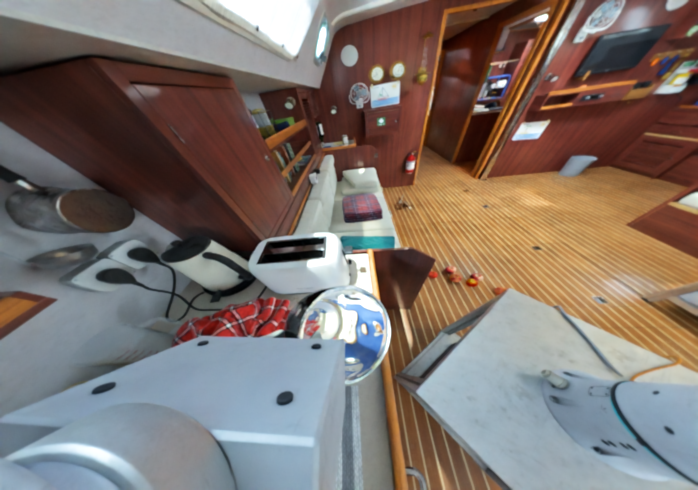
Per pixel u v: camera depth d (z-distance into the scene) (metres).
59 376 0.362
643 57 1.612
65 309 0.378
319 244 0.465
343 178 2.150
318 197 1.185
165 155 0.378
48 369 0.351
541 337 0.426
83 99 0.299
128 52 0.276
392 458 0.264
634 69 1.733
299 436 0.052
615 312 1.102
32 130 0.341
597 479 0.274
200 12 0.331
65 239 0.388
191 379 0.080
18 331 0.326
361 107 1.997
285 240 0.497
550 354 0.399
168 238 0.592
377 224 1.460
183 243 0.480
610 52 1.589
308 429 0.054
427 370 0.865
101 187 0.451
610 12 1.376
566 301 1.188
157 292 0.545
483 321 0.469
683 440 0.198
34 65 0.270
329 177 1.604
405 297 1.066
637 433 0.233
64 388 0.367
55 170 0.385
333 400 0.075
